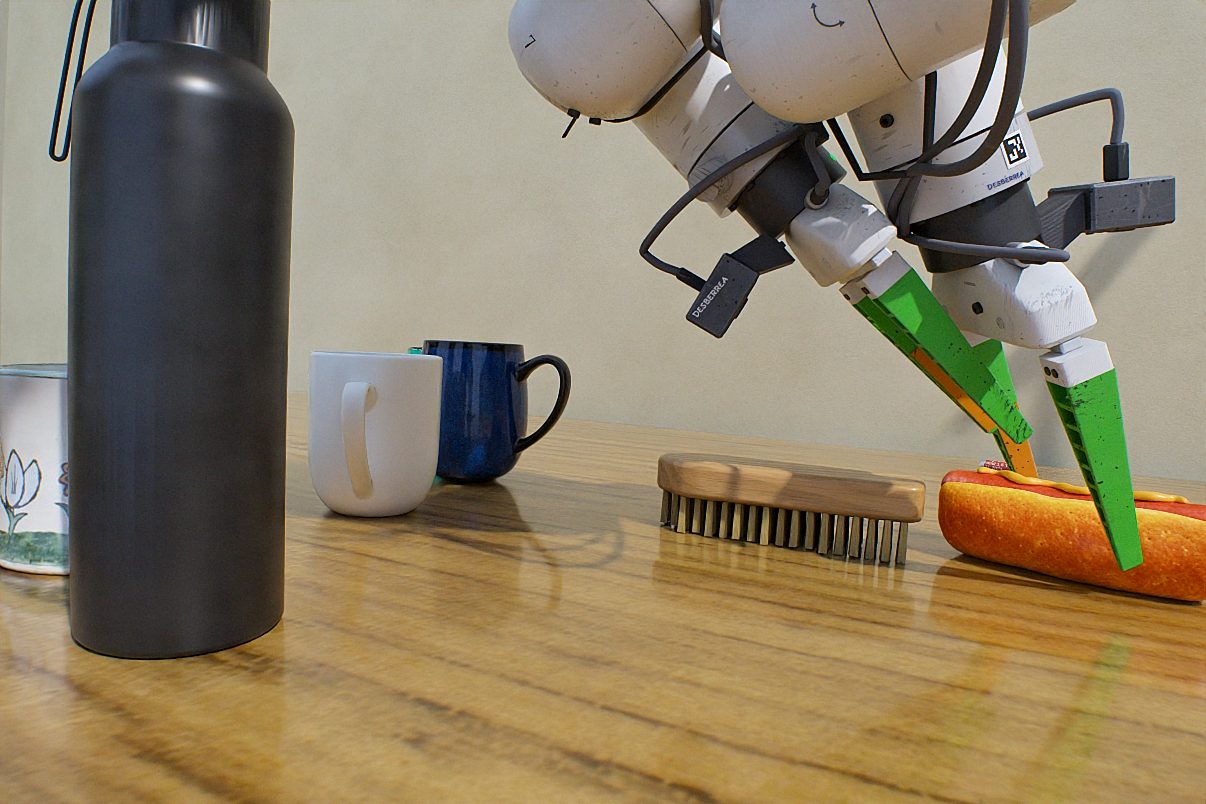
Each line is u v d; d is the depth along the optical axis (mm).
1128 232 863
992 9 225
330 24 1398
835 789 195
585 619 312
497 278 1255
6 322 1961
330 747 203
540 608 322
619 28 325
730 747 215
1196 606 360
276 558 279
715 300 411
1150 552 361
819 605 343
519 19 335
